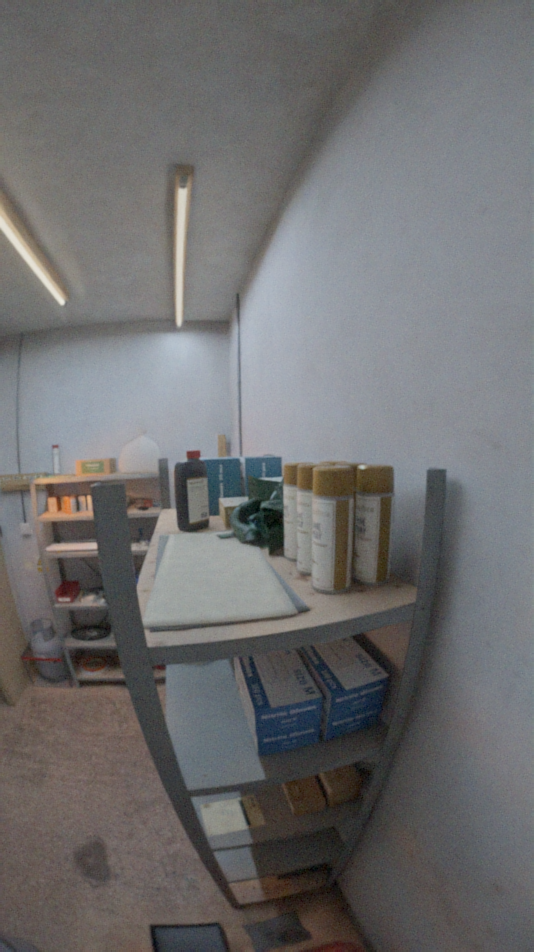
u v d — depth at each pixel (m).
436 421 0.447
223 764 0.443
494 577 0.344
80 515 1.986
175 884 0.630
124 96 0.392
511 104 0.121
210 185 0.890
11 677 1.749
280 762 0.448
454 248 0.338
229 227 1.193
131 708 1.938
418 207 0.376
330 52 0.280
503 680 0.301
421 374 0.467
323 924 0.409
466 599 0.390
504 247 0.259
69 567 2.316
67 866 0.569
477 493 0.377
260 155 0.737
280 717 0.460
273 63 0.335
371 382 0.614
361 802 0.540
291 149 0.705
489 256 0.286
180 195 0.847
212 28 0.198
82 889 0.460
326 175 0.631
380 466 0.476
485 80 0.119
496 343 0.316
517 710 0.265
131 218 1.029
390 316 0.521
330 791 0.540
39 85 0.235
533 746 0.221
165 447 2.420
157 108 0.471
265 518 0.749
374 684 0.500
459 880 0.194
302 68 0.349
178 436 2.435
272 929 0.400
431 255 0.386
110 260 1.339
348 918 0.423
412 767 0.441
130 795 1.166
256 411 1.618
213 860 0.422
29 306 1.620
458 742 0.350
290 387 1.095
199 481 0.886
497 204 0.239
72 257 1.224
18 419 2.093
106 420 2.284
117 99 0.396
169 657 0.346
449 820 0.299
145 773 1.355
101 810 1.009
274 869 0.516
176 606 0.434
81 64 0.221
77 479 1.947
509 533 0.324
